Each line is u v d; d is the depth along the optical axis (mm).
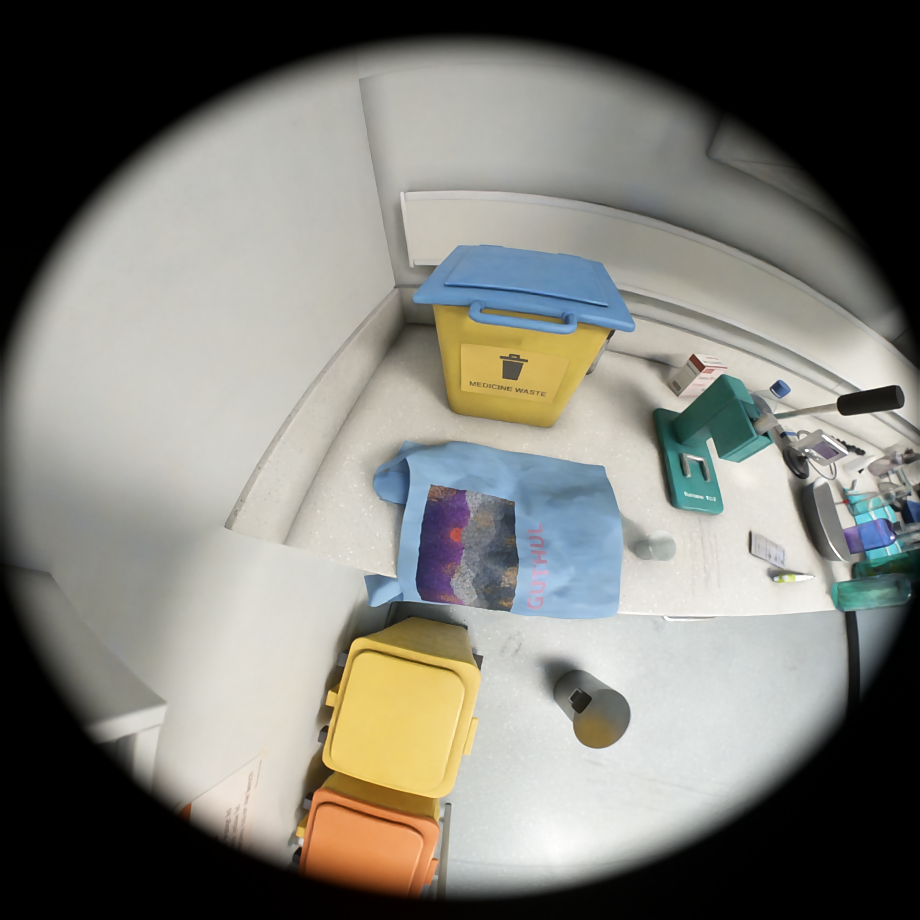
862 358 249
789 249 206
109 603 110
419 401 444
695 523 326
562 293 217
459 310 242
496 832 511
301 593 389
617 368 495
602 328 221
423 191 298
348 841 228
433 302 227
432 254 392
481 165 260
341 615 548
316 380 339
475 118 194
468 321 253
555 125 186
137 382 126
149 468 148
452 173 276
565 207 279
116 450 120
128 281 93
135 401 128
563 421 420
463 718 411
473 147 235
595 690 674
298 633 382
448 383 361
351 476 372
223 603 231
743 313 323
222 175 110
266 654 299
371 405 442
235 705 224
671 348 471
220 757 173
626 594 284
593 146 201
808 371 370
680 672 831
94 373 94
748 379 459
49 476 75
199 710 169
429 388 460
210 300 163
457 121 200
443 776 336
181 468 178
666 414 412
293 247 224
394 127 211
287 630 351
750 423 238
